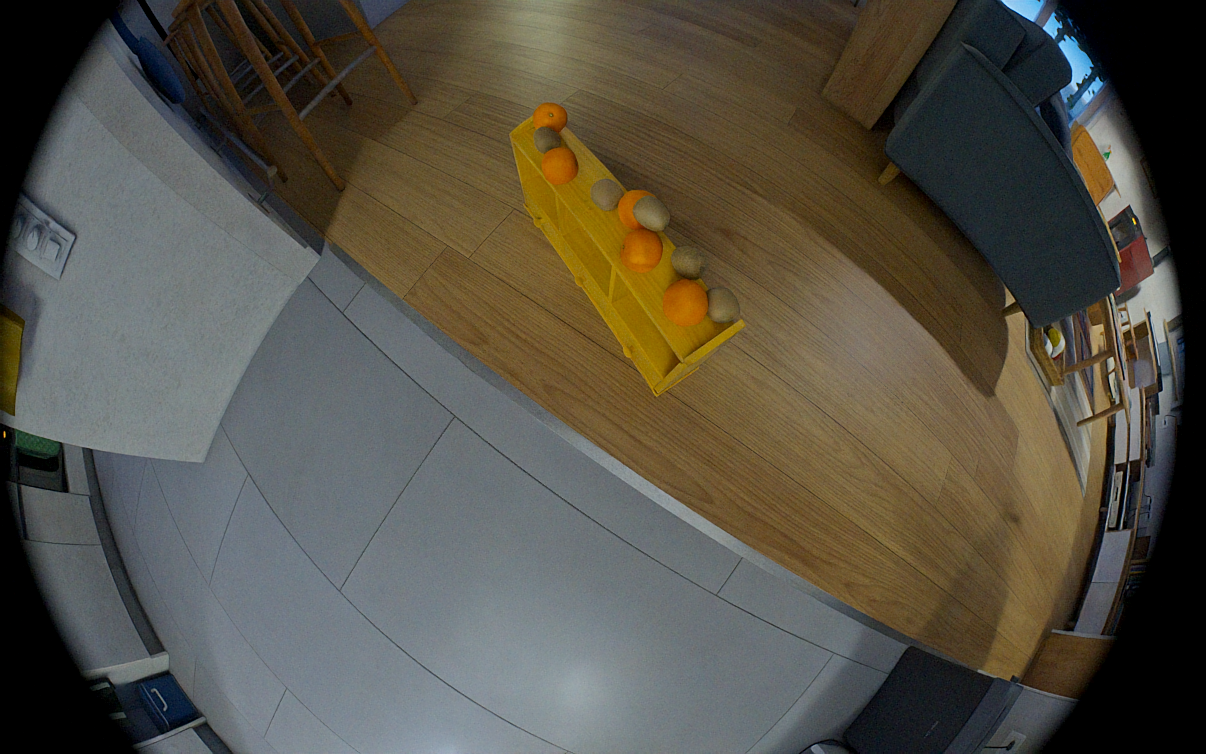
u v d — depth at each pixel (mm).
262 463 613
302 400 652
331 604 542
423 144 824
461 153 808
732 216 756
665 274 476
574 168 481
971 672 247
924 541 562
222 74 364
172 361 433
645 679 521
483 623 551
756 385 661
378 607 549
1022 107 218
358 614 541
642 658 534
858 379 663
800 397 654
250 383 660
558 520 603
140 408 361
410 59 969
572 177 492
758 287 712
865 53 642
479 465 626
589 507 609
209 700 353
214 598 502
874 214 779
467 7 1097
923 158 587
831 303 705
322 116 906
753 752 446
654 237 430
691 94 874
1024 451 594
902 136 596
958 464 604
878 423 638
